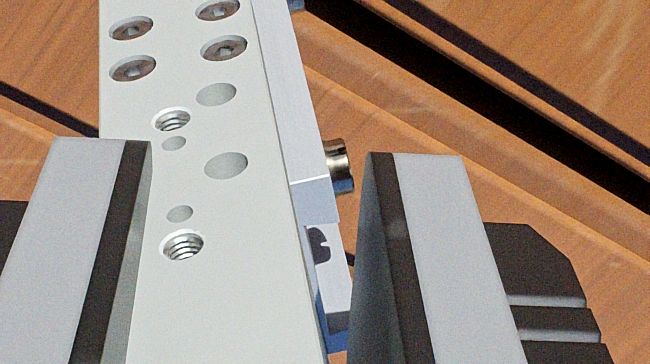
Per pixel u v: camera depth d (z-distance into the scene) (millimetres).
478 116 179
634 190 203
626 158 184
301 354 77
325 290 127
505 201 183
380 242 81
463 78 188
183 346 79
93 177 83
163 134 98
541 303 81
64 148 86
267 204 89
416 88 172
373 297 83
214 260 85
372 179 88
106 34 112
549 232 188
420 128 175
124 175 83
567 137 200
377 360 79
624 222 192
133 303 82
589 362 74
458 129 176
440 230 80
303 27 163
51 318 67
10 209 86
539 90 174
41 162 166
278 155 93
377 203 83
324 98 167
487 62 170
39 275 71
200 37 109
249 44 106
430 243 78
